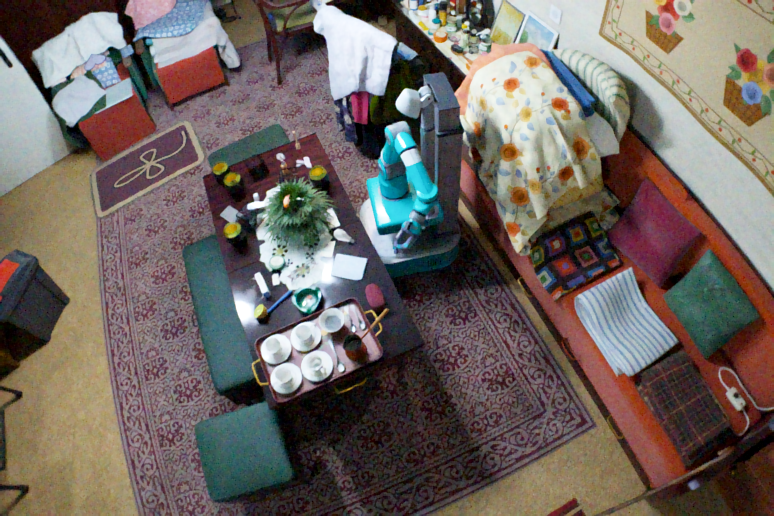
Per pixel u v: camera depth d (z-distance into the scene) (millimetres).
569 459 1950
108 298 2544
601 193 2129
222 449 1664
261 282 1803
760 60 1235
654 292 1895
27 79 2664
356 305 1771
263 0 2836
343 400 2171
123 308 2502
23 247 2825
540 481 1910
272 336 1706
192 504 1910
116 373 2283
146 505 1899
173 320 2446
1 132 2795
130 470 1993
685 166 1811
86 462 2012
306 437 2081
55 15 3129
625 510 1790
